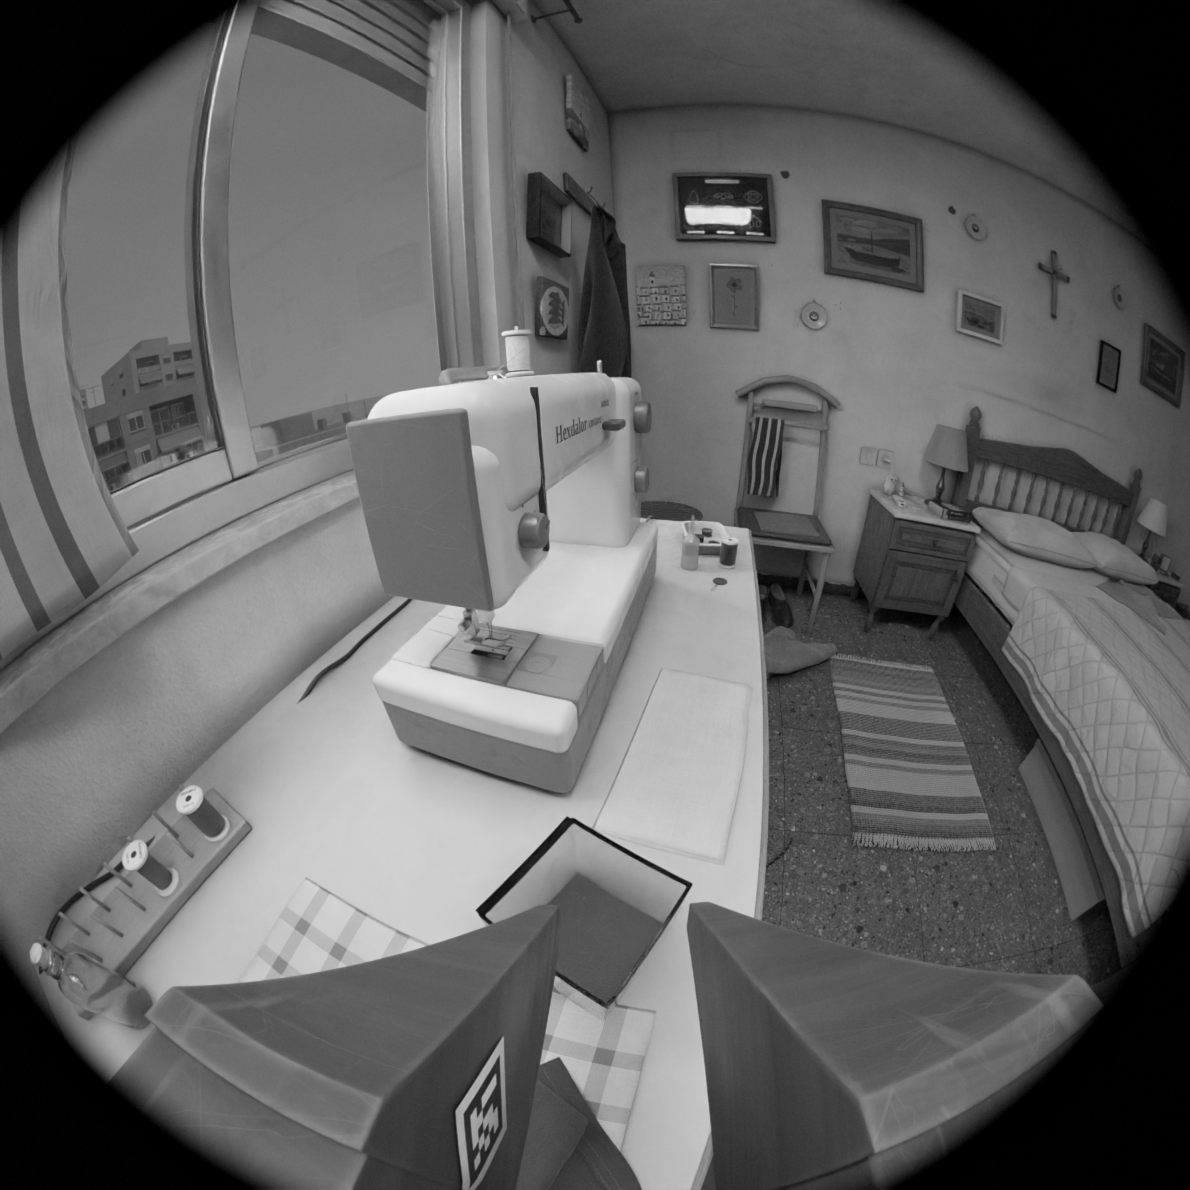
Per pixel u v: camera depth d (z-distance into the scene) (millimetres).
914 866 737
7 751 115
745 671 424
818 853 854
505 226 720
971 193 748
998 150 493
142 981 109
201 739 327
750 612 523
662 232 1427
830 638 1657
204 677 335
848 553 1858
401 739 341
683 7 418
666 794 301
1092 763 491
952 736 1064
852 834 876
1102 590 843
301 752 340
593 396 344
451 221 649
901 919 626
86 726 200
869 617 1628
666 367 1750
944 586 1404
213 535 352
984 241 853
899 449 1530
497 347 814
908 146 765
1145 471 812
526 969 54
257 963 161
